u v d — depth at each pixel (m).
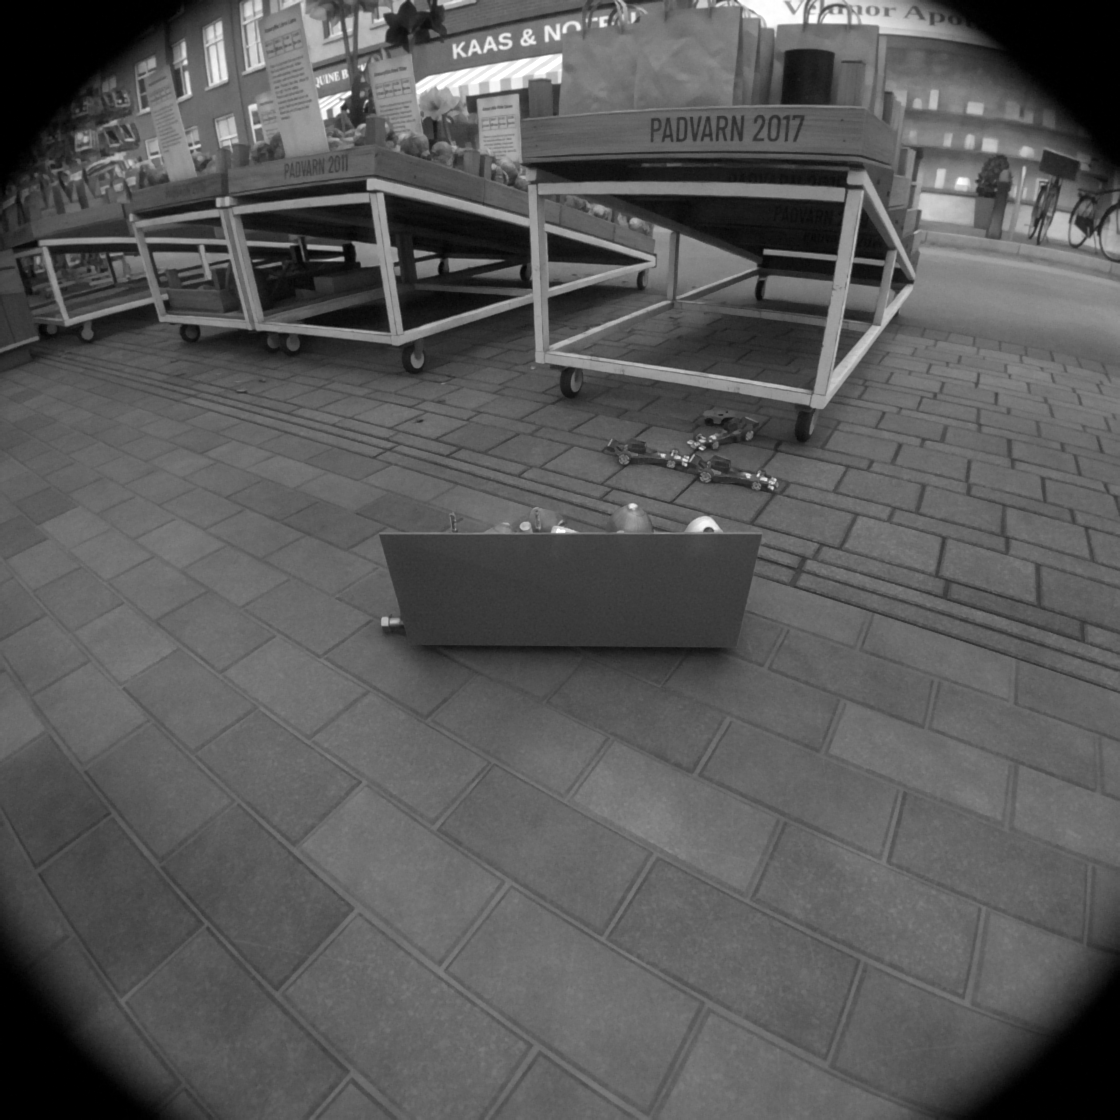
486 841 0.603
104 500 1.290
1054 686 0.745
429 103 2.615
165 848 0.590
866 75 1.061
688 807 0.629
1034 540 1.048
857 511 1.148
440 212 2.245
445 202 1.816
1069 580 0.942
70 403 1.977
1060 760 0.646
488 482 1.293
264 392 1.905
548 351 1.616
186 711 0.755
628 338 2.325
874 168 1.090
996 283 3.806
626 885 0.561
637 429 1.524
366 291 2.611
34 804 0.626
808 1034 0.443
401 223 2.570
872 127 1.020
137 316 3.494
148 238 2.947
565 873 0.573
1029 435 1.483
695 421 1.576
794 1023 0.451
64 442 1.635
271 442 1.529
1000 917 0.505
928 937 0.498
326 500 1.242
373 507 1.210
